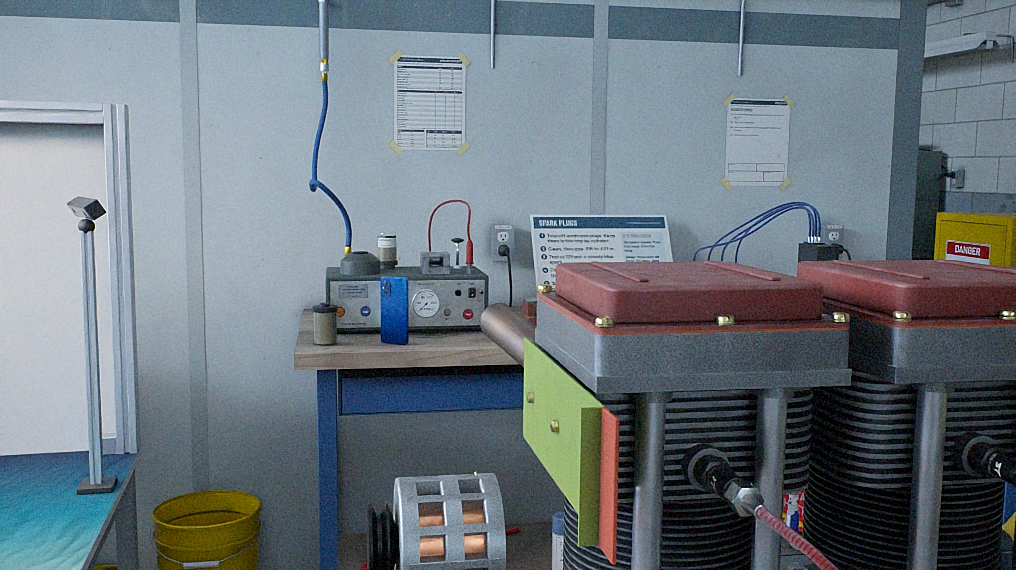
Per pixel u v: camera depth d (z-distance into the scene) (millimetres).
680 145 2985
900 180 3140
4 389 1878
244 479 2856
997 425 744
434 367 2230
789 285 659
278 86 2740
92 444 1685
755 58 2997
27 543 1456
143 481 2802
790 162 3060
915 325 664
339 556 2682
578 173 2935
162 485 2813
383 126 2809
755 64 2999
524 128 2887
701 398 692
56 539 1473
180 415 2799
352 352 2173
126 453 1915
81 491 1671
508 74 2859
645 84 2941
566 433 680
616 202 2968
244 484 2858
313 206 2799
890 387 710
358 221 2828
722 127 3004
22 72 2611
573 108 2908
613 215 2914
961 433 726
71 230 1874
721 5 2956
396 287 2258
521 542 2797
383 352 2183
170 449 2805
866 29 3054
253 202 2766
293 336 2833
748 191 3045
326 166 2792
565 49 2882
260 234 2780
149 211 2715
